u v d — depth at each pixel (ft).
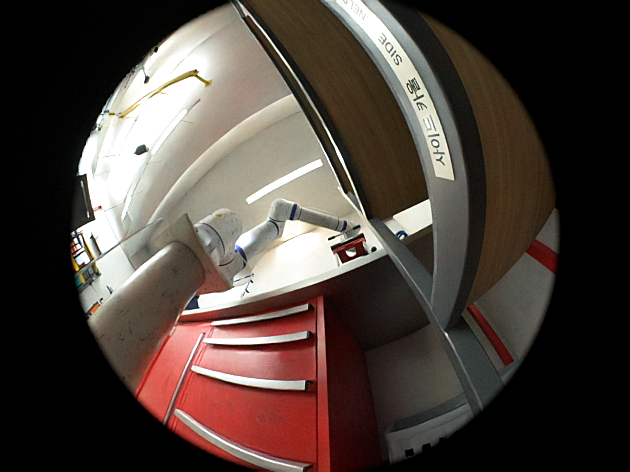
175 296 0.726
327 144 2.423
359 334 2.064
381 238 1.181
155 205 5.989
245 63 4.851
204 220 1.440
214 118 4.531
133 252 7.842
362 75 0.957
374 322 1.929
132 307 0.386
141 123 5.178
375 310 1.800
